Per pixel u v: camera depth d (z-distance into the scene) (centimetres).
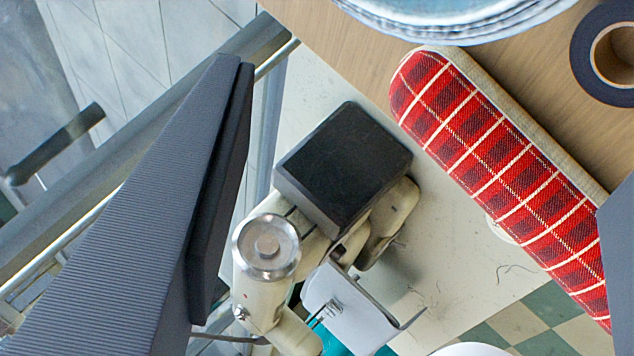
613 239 7.8
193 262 5.8
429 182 83.5
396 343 137.5
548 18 22.1
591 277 44.9
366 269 110.5
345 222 78.2
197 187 5.9
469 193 48.4
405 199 84.3
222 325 237.4
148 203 5.8
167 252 5.5
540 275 80.4
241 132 7.0
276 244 77.5
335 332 126.9
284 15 58.4
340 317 117.8
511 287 87.4
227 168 6.4
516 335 237.9
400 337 133.1
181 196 5.9
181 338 6.6
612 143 41.9
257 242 77.4
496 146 43.7
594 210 43.3
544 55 40.8
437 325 114.8
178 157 6.1
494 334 250.3
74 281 5.2
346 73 57.9
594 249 43.7
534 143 43.3
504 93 44.1
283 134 104.6
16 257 82.6
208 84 6.8
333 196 78.6
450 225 87.4
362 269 110.5
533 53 41.3
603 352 204.2
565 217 43.7
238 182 7.8
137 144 86.9
